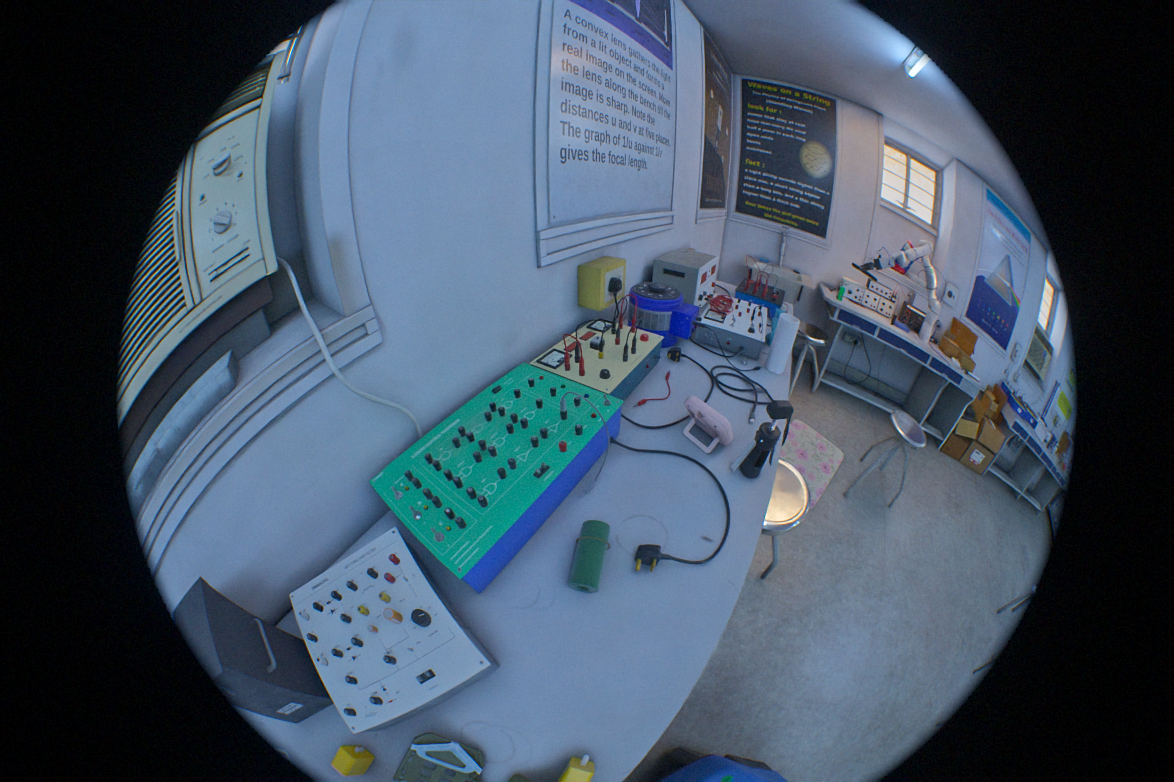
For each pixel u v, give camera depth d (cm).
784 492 80.9
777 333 81.4
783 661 71.2
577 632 35.9
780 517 74.3
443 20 14.0
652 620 37.3
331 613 25.2
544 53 32.9
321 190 21.1
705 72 89.0
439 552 35.6
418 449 49.8
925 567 79.6
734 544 46.6
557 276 73.1
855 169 122.0
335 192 23.1
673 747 50.2
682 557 45.5
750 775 21.4
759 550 113.0
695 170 123.9
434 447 50.5
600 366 72.1
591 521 46.6
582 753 19.9
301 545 32.0
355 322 34.5
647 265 115.3
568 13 26.8
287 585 27.9
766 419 71.2
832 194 147.2
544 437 53.0
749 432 67.8
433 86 24.2
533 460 49.4
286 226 31.8
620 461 61.7
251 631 11.1
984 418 102.9
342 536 40.8
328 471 37.0
